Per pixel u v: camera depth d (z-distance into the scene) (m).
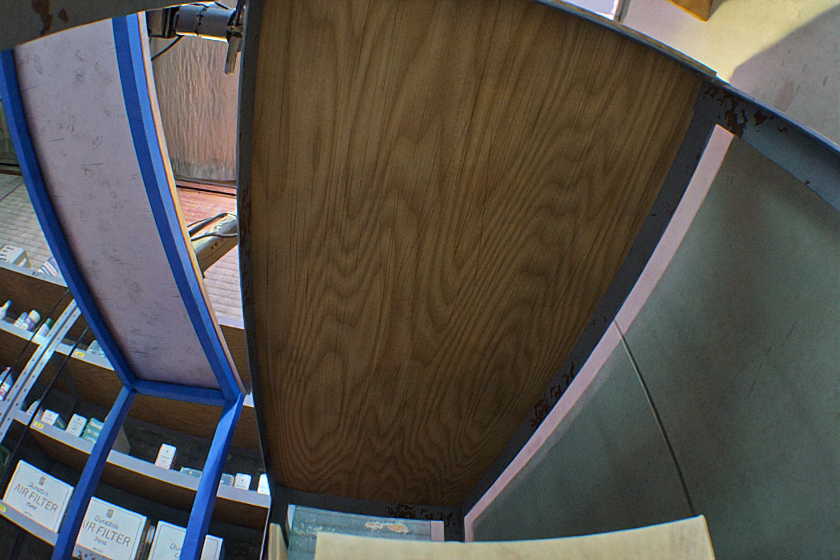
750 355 0.380
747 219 0.415
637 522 0.492
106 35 0.371
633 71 0.442
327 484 1.064
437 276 0.628
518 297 0.654
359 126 0.492
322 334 0.700
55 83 0.394
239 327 1.714
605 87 0.457
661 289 0.578
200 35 0.596
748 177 0.416
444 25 0.421
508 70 0.451
